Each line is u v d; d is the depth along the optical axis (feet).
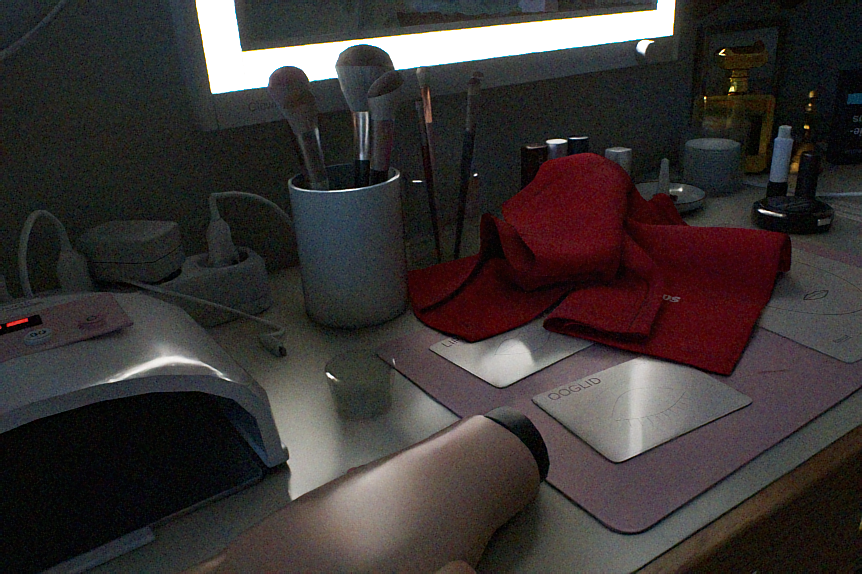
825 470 1.126
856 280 1.751
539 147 2.085
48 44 1.636
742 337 1.500
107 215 1.825
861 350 1.435
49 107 1.677
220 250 1.756
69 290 1.587
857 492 1.251
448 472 0.983
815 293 1.696
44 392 0.941
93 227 1.816
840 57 3.426
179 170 1.889
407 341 1.601
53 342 1.049
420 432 1.283
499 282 1.750
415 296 1.803
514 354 1.507
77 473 1.206
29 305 1.205
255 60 1.789
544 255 1.658
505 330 1.602
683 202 2.386
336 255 1.611
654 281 1.723
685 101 2.907
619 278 1.801
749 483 1.102
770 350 1.467
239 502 1.133
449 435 1.058
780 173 2.353
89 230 1.684
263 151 1.999
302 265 1.686
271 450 1.173
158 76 1.788
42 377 0.962
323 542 0.901
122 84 1.748
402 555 0.871
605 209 1.846
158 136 1.833
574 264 1.681
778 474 1.118
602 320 1.562
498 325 1.620
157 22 1.747
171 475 1.187
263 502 1.130
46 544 1.049
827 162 2.839
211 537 1.063
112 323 1.100
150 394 1.438
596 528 1.033
